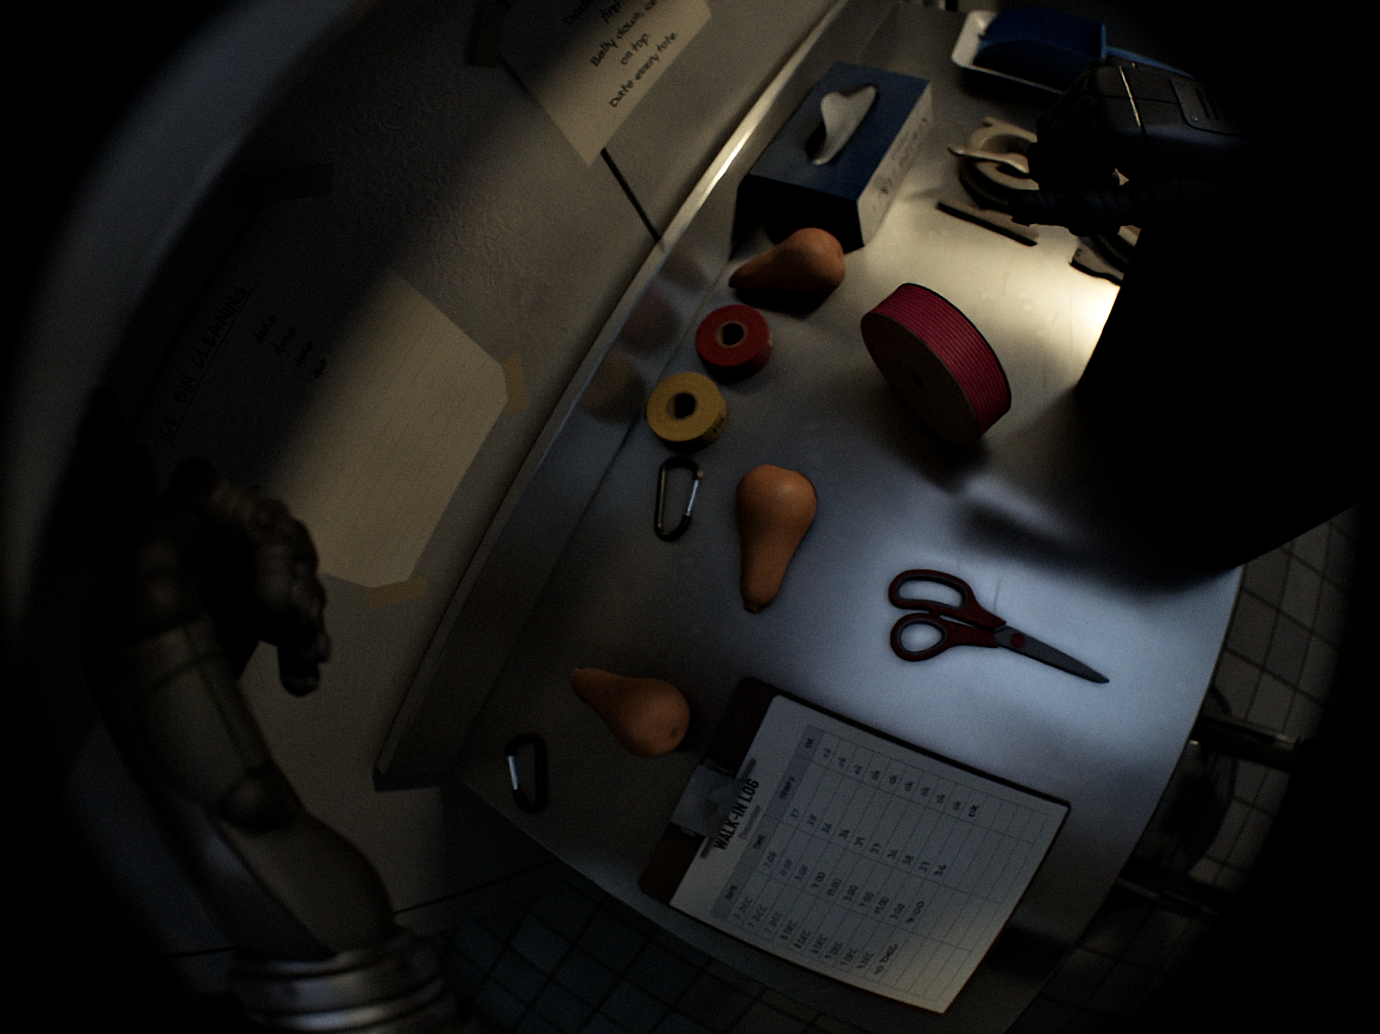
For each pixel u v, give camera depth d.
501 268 0.434
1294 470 0.265
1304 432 0.232
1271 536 0.315
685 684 0.541
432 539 0.491
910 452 0.530
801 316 0.602
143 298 0.216
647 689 0.492
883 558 0.514
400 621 0.492
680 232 0.558
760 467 0.514
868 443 0.545
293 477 0.349
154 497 0.107
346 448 0.379
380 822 0.555
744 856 0.475
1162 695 0.392
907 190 0.603
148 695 0.090
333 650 0.435
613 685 0.514
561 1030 1.245
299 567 0.147
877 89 0.568
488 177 0.381
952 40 0.651
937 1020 0.369
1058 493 0.473
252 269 0.266
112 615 0.099
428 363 0.411
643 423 0.627
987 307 0.539
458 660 0.538
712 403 0.576
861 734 0.475
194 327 0.249
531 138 0.393
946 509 0.506
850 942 0.420
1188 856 0.725
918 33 0.674
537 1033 1.259
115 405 0.108
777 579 0.515
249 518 0.131
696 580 0.564
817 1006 0.411
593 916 1.331
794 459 0.565
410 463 0.434
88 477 0.096
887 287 0.580
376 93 0.275
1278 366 0.230
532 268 0.460
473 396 0.462
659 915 0.484
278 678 0.392
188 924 0.332
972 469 0.507
